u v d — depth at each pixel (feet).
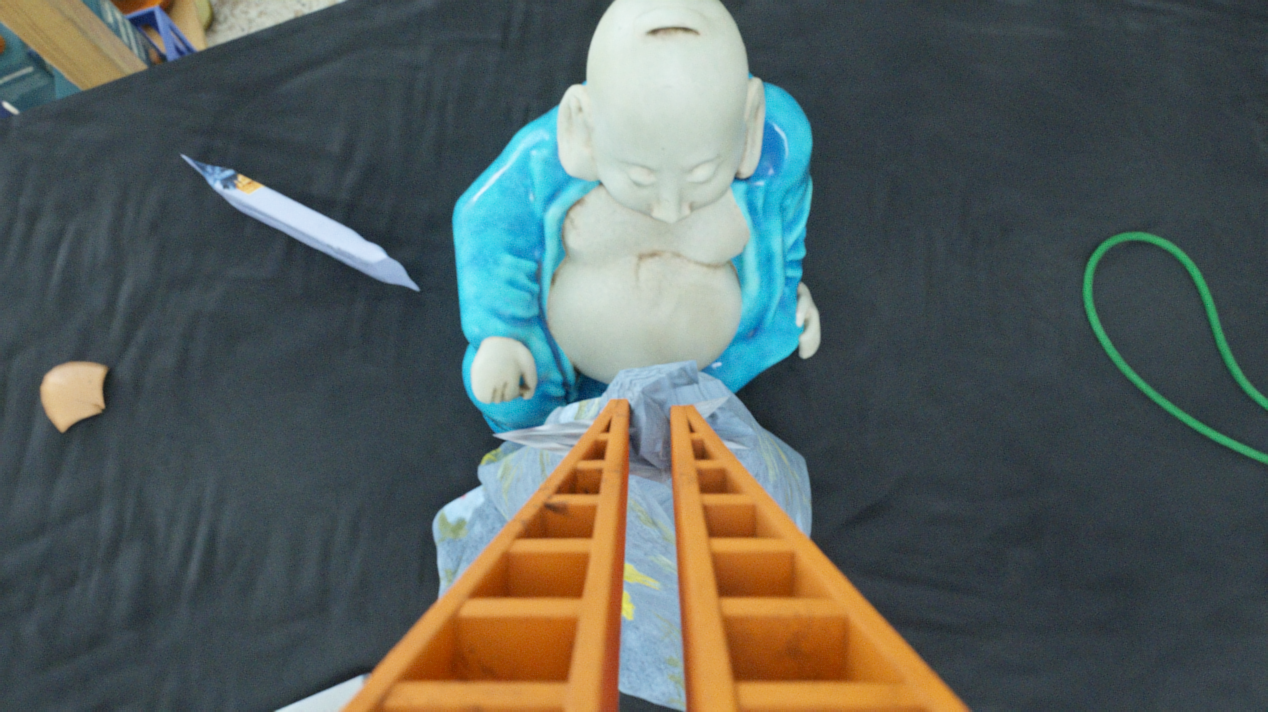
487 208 1.415
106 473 1.745
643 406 0.528
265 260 1.862
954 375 1.794
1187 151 1.926
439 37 2.004
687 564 0.313
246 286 1.847
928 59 1.987
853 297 1.838
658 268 1.409
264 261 1.862
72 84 3.398
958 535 1.710
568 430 0.547
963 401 1.780
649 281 1.400
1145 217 1.885
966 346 1.810
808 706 0.224
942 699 0.225
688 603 0.300
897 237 1.874
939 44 1.997
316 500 1.730
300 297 1.841
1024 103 1.957
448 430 1.766
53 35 2.463
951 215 1.887
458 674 0.279
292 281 1.850
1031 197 1.897
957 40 2.000
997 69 1.980
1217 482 1.736
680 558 0.378
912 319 1.826
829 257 1.862
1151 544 1.705
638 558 0.904
